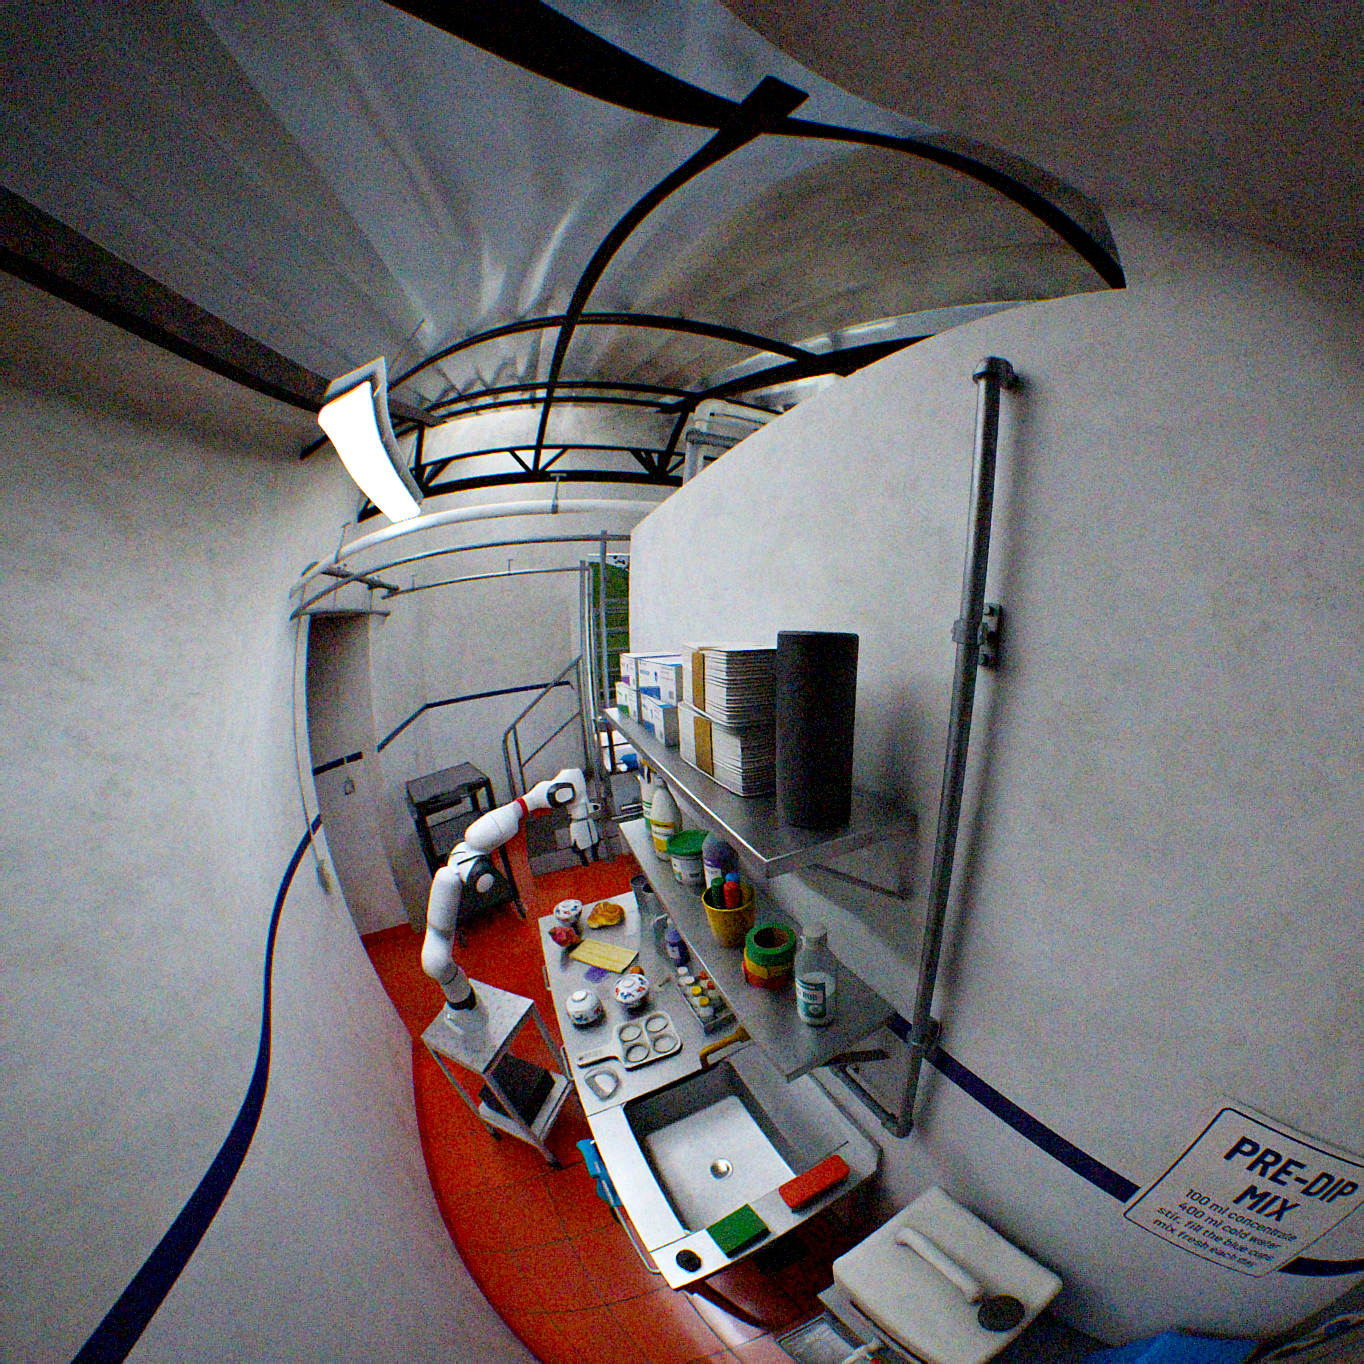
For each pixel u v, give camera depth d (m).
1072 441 0.306
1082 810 0.386
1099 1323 0.439
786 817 0.482
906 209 0.271
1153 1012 0.361
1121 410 0.266
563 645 3.951
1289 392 0.160
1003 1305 0.383
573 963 1.307
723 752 0.554
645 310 0.664
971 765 0.468
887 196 0.224
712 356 1.200
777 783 0.484
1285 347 0.134
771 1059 0.550
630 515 3.935
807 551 0.600
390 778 1.935
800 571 0.621
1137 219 0.118
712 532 0.827
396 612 1.952
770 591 0.692
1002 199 0.207
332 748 1.384
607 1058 1.003
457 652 3.135
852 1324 0.526
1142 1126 0.379
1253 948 0.288
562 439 1.514
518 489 2.966
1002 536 0.381
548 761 4.199
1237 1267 0.262
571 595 3.349
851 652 0.436
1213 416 0.217
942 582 0.444
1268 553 0.228
